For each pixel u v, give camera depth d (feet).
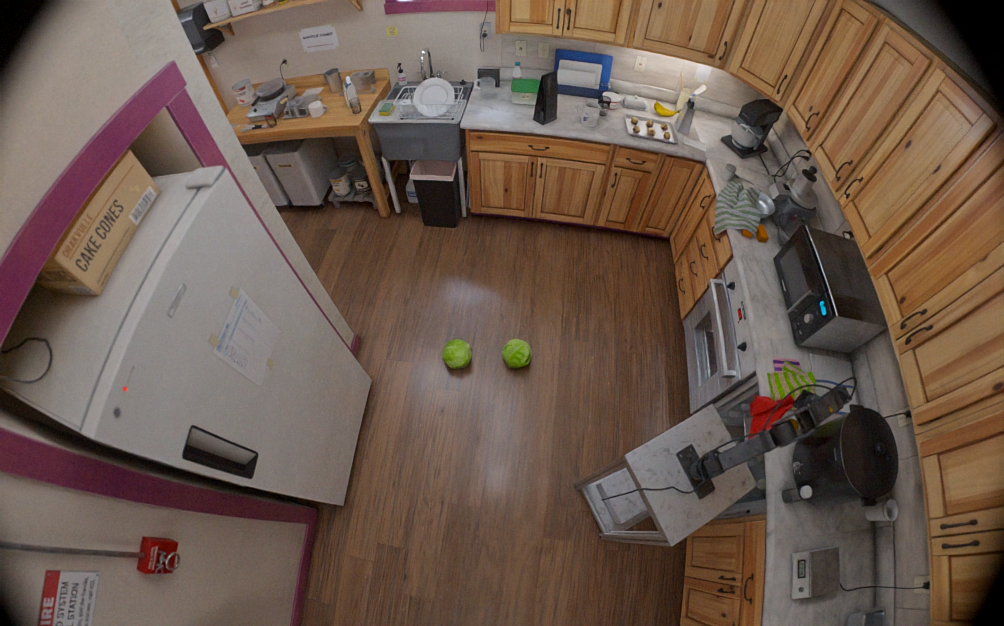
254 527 4.674
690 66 6.729
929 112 2.317
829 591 3.174
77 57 1.476
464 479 7.032
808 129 4.622
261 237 3.622
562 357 8.111
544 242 9.468
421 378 7.931
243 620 4.135
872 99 3.150
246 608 4.252
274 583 5.077
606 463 7.118
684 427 4.276
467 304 8.694
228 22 5.939
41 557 1.542
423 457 7.216
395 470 7.099
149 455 2.314
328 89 8.059
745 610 3.781
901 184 2.927
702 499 3.886
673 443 4.197
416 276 9.049
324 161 9.482
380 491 6.914
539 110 6.849
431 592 6.085
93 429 1.804
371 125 7.864
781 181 6.557
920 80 2.356
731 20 4.861
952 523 1.934
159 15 2.013
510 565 6.313
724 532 4.876
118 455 3.260
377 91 7.833
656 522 3.898
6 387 1.902
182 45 2.401
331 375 5.747
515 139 7.300
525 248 9.384
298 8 6.351
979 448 1.845
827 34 3.690
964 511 1.856
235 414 3.479
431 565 6.312
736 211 5.911
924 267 2.687
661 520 3.812
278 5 5.831
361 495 6.870
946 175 2.260
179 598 3.016
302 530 6.125
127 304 2.238
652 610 5.810
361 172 9.222
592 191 8.230
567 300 8.722
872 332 4.134
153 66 2.188
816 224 5.727
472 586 6.143
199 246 2.745
